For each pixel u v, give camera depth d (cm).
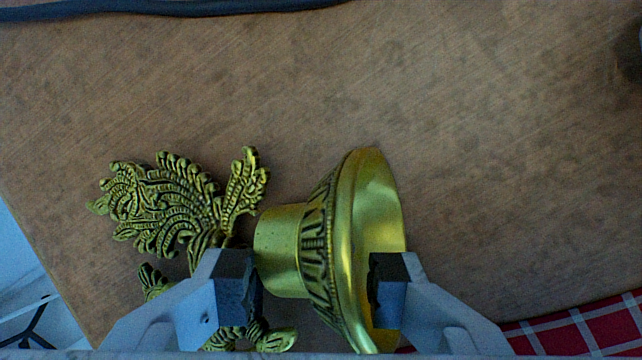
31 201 17.8
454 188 13.3
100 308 17.8
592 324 12.8
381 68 13.3
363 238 13.5
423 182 13.6
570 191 12.5
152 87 15.5
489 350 7.4
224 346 13.9
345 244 8.1
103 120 16.2
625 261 12.5
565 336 13.1
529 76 12.3
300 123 14.3
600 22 11.6
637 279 12.4
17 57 16.7
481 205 13.2
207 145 15.3
